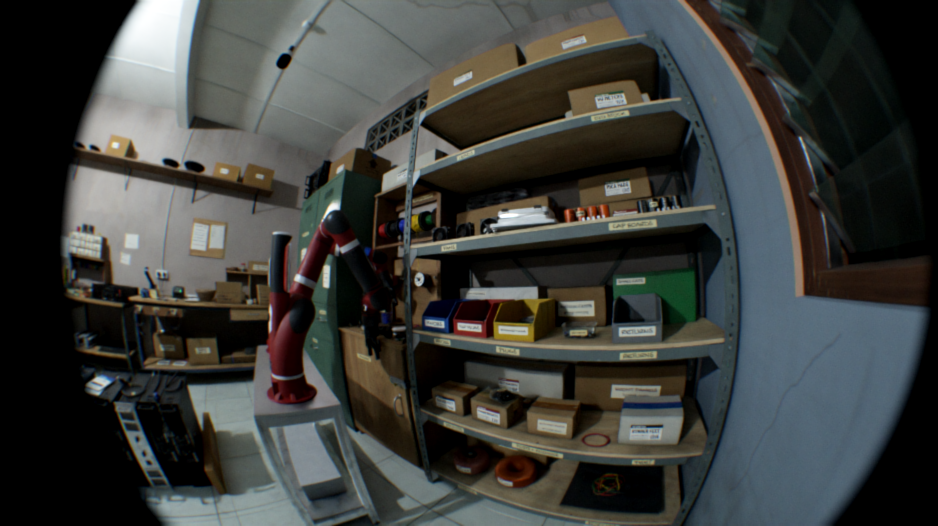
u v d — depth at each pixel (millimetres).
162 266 976
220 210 1773
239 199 2020
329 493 534
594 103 765
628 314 853
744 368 406
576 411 757
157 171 806
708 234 764
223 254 1801
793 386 180
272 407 471
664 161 984
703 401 683
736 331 451
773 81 212
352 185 1591
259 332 2118
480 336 882
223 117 1539
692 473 527
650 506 479
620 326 654
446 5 1256
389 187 1683
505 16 1405
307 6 879
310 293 870
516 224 806
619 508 526
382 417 1112
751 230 415
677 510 409
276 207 2527
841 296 112
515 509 722
